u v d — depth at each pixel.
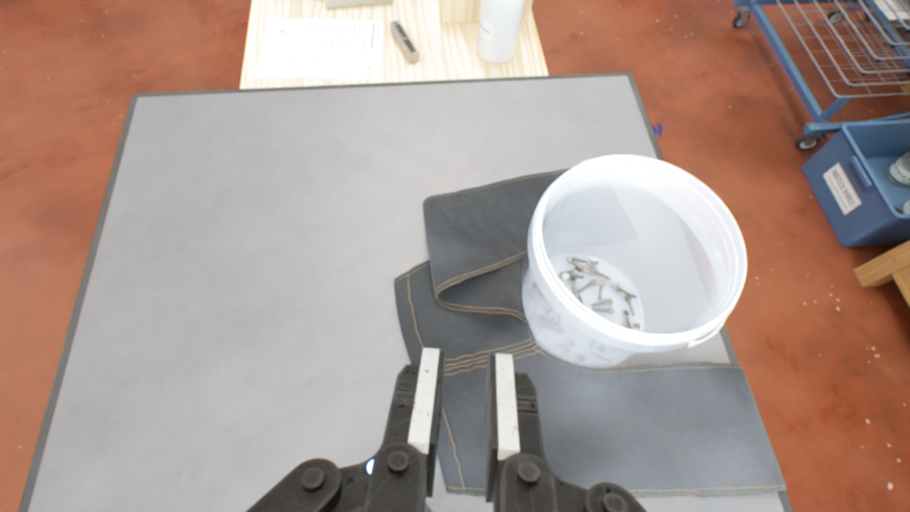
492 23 0.772
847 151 1.636
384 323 0.579
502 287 0.572
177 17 2.121
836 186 1.690
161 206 0.643
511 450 0.116
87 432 0.514
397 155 0.694
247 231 0.630
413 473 0.108
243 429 0.520
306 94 0.742
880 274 1.554
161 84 1.939
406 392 0.136
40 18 2.091
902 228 1.576
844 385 1.469
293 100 0.736
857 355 1.513
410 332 0.572
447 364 0.556
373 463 0.110
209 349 0.558
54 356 1.435
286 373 0.548
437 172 0.683
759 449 0.515
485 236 0.621
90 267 0.603
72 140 1.799
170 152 0.684
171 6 2.152
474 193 0.661
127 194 0.650
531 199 0.661
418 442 0.117
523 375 0.144
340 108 0.731
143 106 0.721
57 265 1.568
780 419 1.417
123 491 0.490
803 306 1.584
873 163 1.822
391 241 0.630
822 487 1.337
